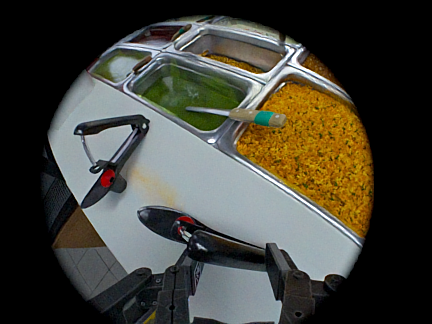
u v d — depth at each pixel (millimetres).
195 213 192
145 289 71
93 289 1050
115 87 357
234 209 186
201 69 334
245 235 174
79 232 612
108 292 60
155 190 211
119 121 184
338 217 208
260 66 400
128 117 200
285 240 165
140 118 221
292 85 294
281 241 166
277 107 261
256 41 344
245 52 391
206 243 86
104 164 178
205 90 372
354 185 199
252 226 176
